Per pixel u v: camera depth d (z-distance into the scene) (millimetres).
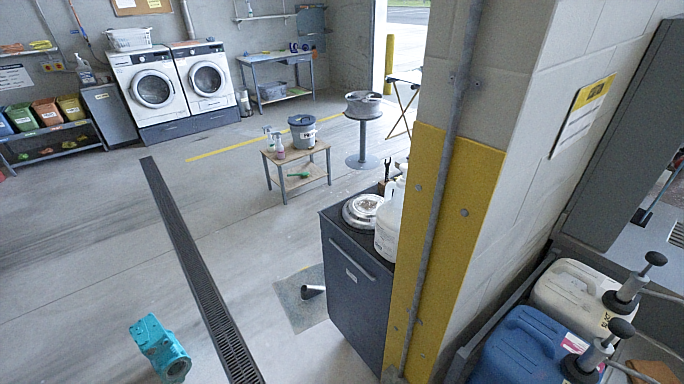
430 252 724
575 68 509
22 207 2951
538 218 900
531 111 469
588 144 879
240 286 2084
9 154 3693
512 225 734
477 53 462
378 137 4094
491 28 432
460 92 486
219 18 4470
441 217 651
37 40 3408
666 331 985
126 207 2903
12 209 2927
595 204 1041
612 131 930
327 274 1449
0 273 2230
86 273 2214
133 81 3613
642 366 903
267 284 2092
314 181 3201
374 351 1333
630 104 870
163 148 4004
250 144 4025
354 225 1145
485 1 425
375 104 2994
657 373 889
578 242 1123
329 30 5471
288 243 2427
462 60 460
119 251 2400
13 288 2109
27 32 3330
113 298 2023
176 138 4271
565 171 839
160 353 1440
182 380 1566
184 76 3967
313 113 4963
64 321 1883
